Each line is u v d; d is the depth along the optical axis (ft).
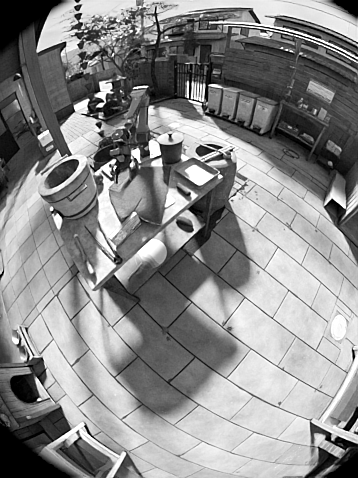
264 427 2.053
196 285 4.099
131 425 2.009
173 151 2.709
